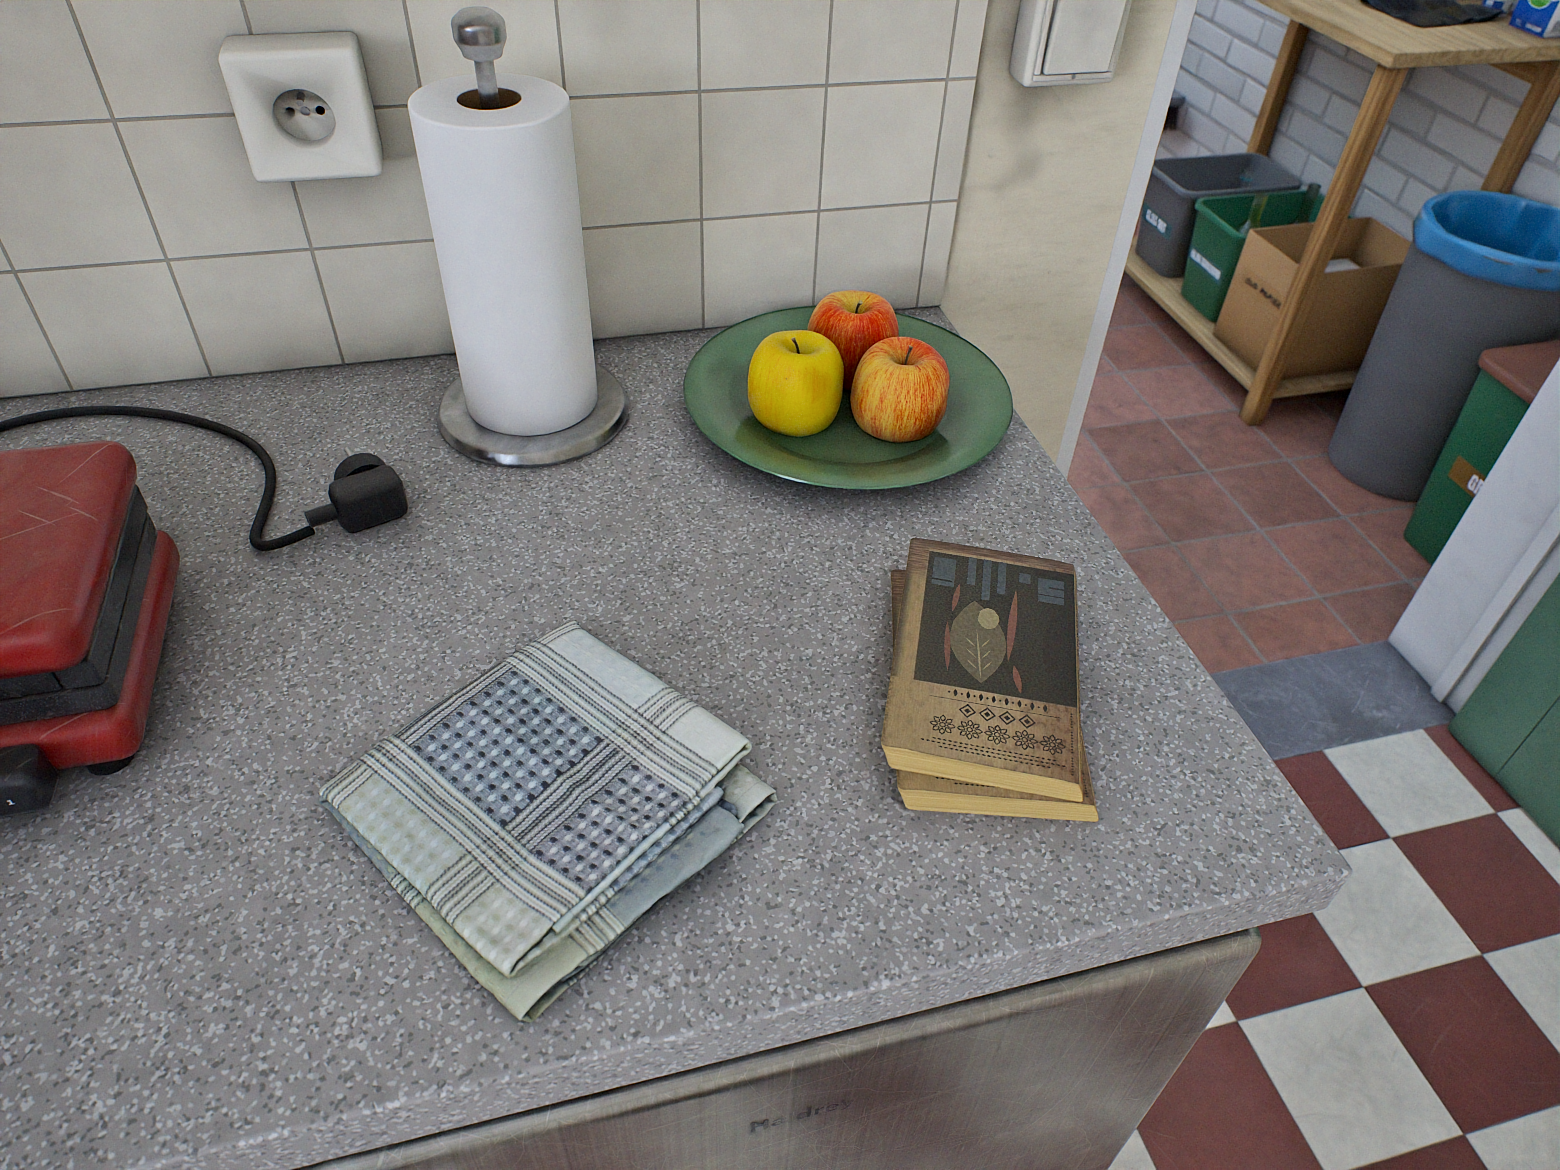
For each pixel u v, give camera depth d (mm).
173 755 588
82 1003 487
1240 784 605
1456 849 1669
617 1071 495
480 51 646
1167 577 2106
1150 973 594
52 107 704
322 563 705
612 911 515
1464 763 1796
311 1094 462
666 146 827
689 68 793
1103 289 1038
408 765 566
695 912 533
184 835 552
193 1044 476
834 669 656
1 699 531
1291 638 1996
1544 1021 1470
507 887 519
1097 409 2531
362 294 842
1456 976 1513
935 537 751
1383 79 1985
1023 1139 735
